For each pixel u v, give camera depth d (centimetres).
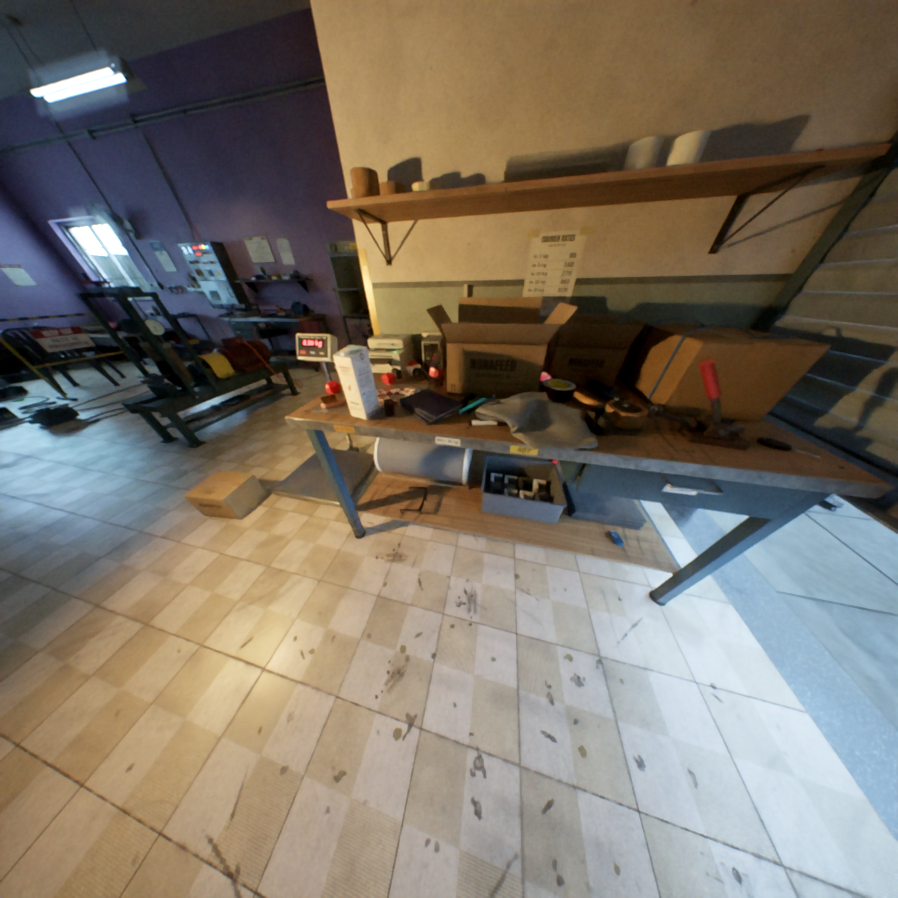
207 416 212.8
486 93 72.5
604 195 71.2
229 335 433.5
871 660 80.5
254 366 244.3
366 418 71.7
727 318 90.7
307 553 116.0
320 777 62.9
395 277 108.3
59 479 164.7
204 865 53.5
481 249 95.2
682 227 79.6
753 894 50.1
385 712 72.3
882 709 71.4
